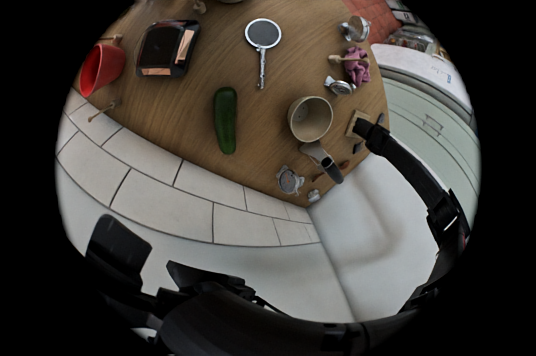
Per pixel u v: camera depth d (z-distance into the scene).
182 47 0.115
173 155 0.263
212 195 0.280
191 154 0.286
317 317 0.160
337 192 0.560
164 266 0.108
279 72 0.216
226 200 0.302
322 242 0.499
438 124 0.251
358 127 0.322
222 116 0.206
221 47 0.156
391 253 0.254
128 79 0.113
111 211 0.085
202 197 0.256
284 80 0.229
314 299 0.217
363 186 0.473
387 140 0.218
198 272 0.076
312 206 0.630
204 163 0.314
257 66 0.199
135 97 0.148
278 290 0.199
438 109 0.236
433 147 0.294
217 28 0.126
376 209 0.388
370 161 0.485
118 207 0.097
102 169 0.091
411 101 0.440
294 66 0.211
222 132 0.232
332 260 0.421
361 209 0.439
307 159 0.400
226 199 0.305
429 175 0.108
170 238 0.149
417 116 0.398
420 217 0.218
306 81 0.238
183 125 0.235
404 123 0.487
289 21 0.138
